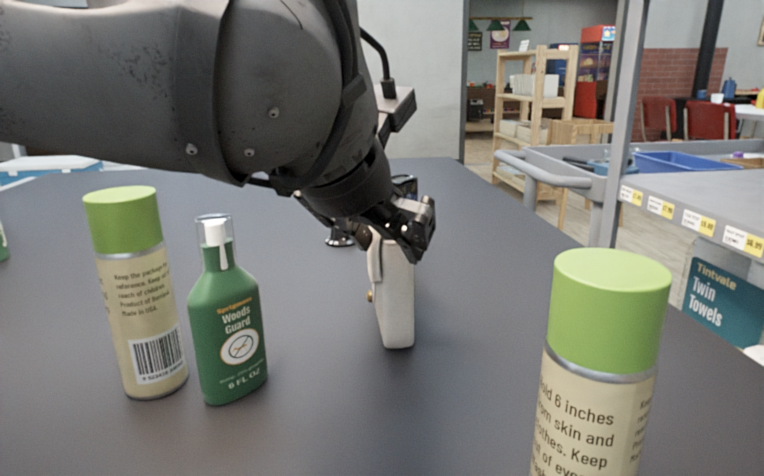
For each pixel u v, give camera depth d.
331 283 0.688
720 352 0.507
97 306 0.628
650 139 5.859
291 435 0.401
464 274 0.711
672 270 2.711
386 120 0.411
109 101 0.188
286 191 0.307
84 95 0.186
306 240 0.863
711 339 0.532
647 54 5.519
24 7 0.171
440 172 1.409
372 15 5.023
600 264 0.248
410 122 5.432
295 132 0.228
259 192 1.209
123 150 0.212
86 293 0.666
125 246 0.399
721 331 0.811
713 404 0.430
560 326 0.246
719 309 0.812
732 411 0.421
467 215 0.995
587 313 0.231
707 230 0.658
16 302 0.642
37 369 0.495
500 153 1.371
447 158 1.627
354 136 0.306
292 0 0.195
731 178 0.847
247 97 0.200
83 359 0.511
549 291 0.653
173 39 0.179
